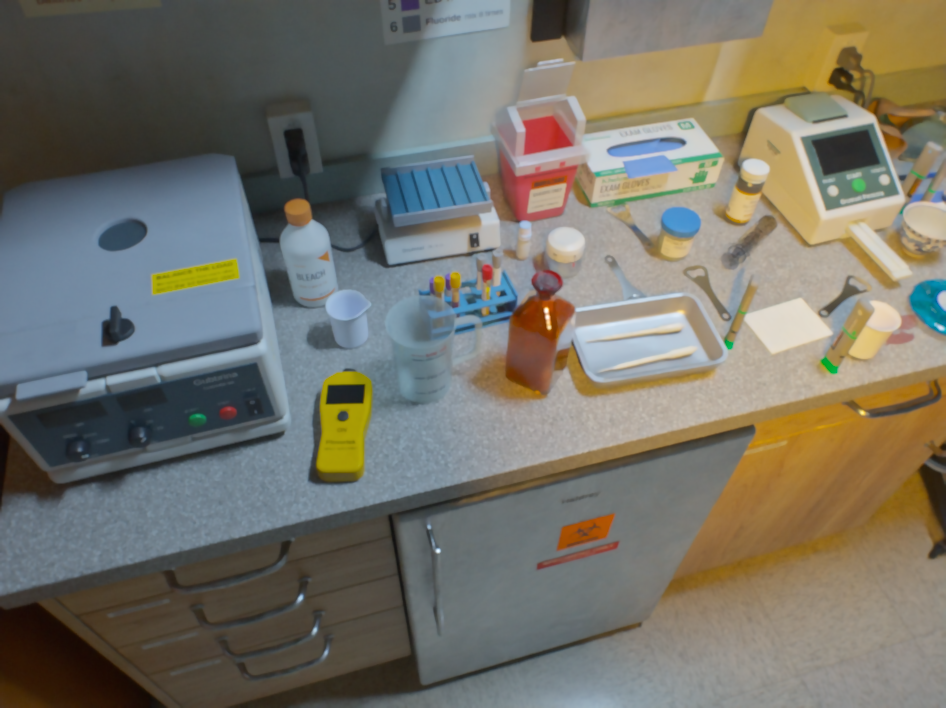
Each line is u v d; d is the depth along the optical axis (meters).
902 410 1.148
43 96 1.033
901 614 1.750
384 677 1.647
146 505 0.910
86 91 1.044
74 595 0.963
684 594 1.775
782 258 1.206
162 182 0.973
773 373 1.053
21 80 1.008
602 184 1.245
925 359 1.073
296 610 1.197
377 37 1.101
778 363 1.065
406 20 1.092
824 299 1.148
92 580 0.869
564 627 1.549
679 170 1.267
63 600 0.965
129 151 1.130
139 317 0.821
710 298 1.143
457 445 0.971
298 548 1.036
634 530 1.232
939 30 1.394
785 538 1.635
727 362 1.065
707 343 1.073
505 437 0.979
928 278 1.180
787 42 1.317
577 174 1.312
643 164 1.253
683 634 1.714
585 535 1.187
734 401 1.021
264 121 1.154
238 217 0.932
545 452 0.965
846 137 1.202
